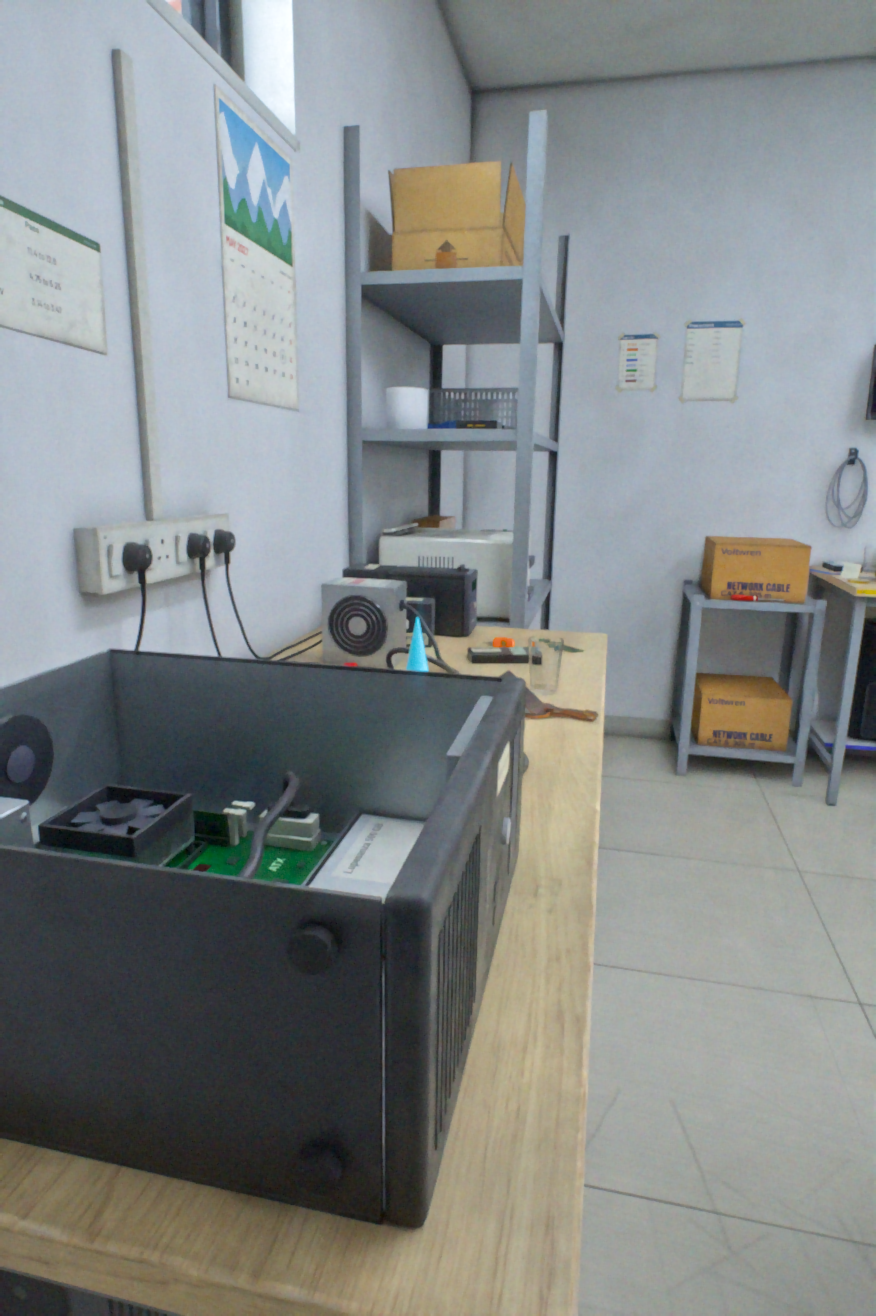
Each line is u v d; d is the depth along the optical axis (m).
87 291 0.932
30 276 0.841
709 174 2.889
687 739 2.967
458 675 0.694
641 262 3.005
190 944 0.356
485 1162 0.405
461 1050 0.439
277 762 0.755
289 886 0.339
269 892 0.340
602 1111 1.422
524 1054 0.480
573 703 1.209
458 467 3.222
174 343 1.122
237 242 1.280
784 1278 1.132
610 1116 1.411
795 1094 1.469
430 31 2.356
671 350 3.053
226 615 1.331
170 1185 0.389
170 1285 0.353
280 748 0.751
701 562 3.210
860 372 2.928
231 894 0.345
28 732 0.650
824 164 2.804
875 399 2.863
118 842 0.608
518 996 0.533
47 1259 0.368
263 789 0.766
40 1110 0.403
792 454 3.043
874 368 2.848
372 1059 0.349
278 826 0.709
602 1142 1.356
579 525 3.284
